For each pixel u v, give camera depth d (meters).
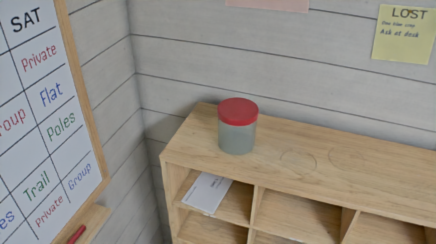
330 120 0.920
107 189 1.050
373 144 0.852
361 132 0.906
